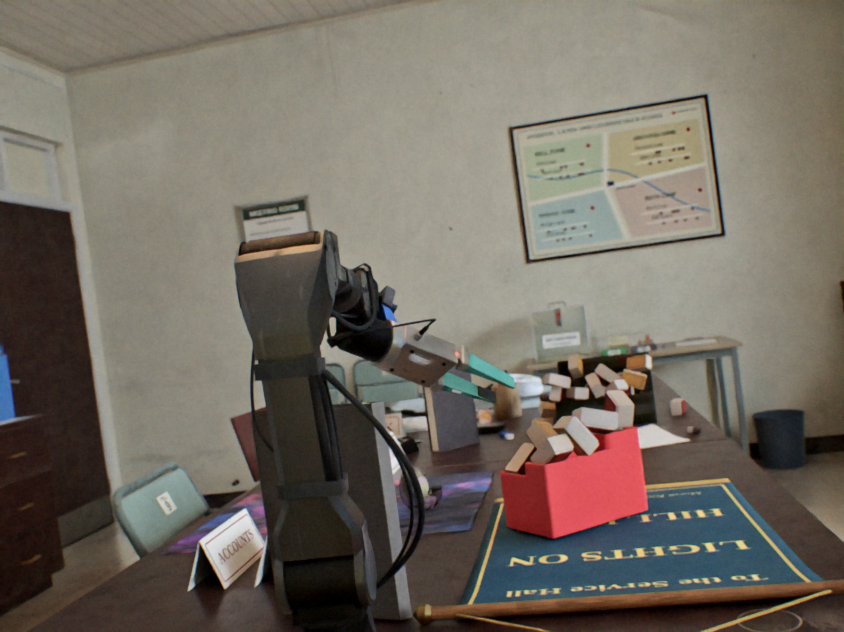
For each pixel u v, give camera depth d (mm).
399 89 5077
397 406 3279
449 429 2140
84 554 4658
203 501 2298
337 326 1047
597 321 4925
